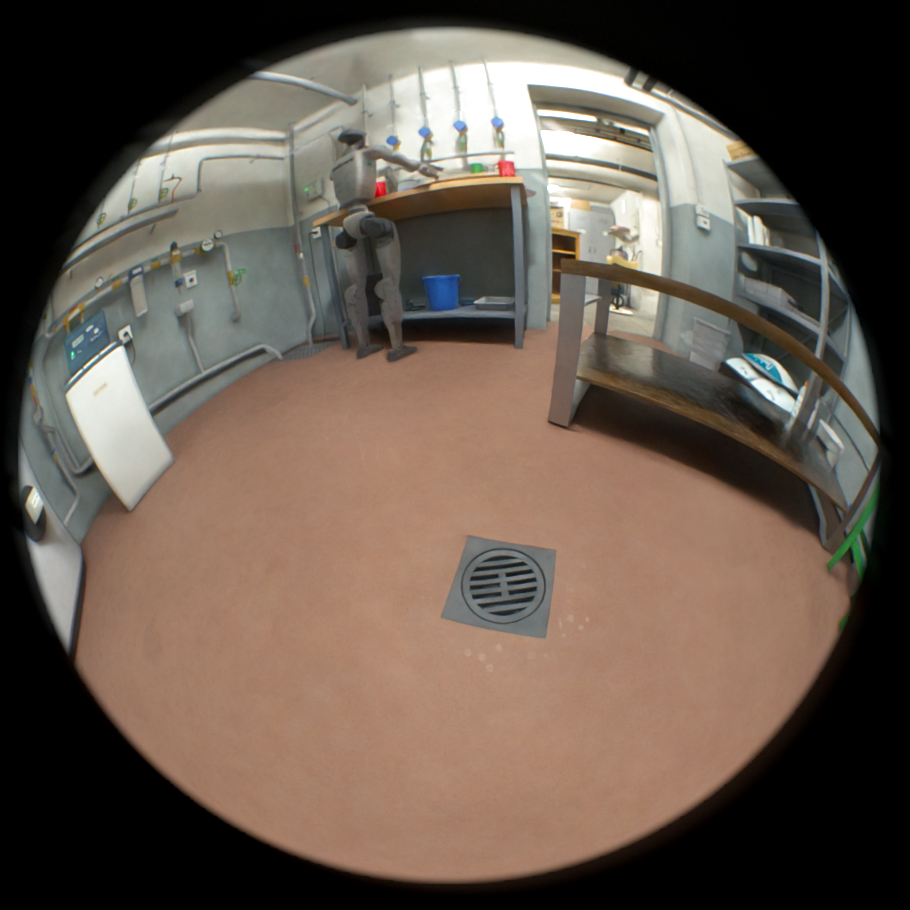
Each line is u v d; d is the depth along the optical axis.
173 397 1.035
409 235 1.403
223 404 1.168
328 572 0.417
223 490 0.601
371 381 1.060
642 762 0.102
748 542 0.316
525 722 0.214
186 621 0.287
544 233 1.181
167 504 0.557
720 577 0.292
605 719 0.188
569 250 2.414
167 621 0.268
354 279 1.113
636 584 0.342
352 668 0.287
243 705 0.196
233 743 0.125
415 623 0.346
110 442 0.414
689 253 0.850
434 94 0.512
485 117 0.651
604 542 0.418
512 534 0.460
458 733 0.211
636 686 0.212
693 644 0.224
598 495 0.505
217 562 0.415
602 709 0.202
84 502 0.385
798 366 0.481
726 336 0.864
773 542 0.279
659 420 0.703
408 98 0.547
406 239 1.427
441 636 0.329
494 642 0.315
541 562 0.409
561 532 0.450
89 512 0.417
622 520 0.448
